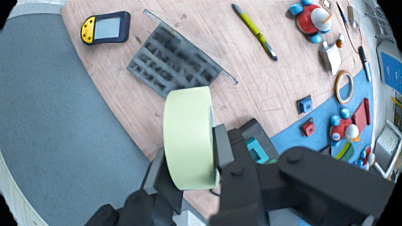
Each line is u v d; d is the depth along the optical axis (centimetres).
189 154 7.2
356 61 31.8
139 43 30.9
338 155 41.3
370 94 35.1
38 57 18.2
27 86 14.8
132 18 29.1
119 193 24.8
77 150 21.2
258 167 5.9
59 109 20.8
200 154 7.1
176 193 8.3
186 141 7.2
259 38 30.5
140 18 29.2
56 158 16.6
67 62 26.4
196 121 7.4
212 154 7.3
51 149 16.3
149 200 6.3
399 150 63.8
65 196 14.7
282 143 38.9
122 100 34.6
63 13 26.6
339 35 29.1
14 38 10.8
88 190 19.2
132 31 30.0
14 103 11.5
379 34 87.5
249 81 34.0
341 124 34.6
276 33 30.6
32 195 9.5
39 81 17.8
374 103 36.4
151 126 36.7
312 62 32.5
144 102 34.9
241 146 7.6
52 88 20.6
